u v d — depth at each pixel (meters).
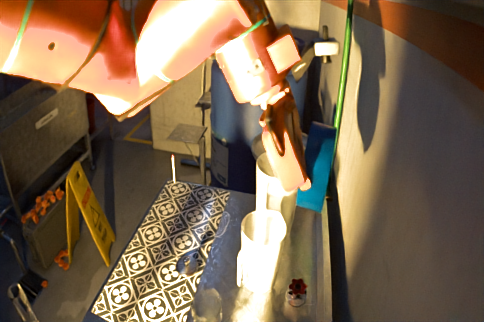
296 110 0.527
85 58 0.222
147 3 0.279
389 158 0.493
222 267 0.800
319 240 0.840
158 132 3.172
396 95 0.474
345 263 0.730
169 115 3.062
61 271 1.750
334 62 1.335
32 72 0.191
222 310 0.686
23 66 0.177
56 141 2.192
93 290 1.687
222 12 0.265
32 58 0.177
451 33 0.262
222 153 1.642
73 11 0.189
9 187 1.636
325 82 1.668
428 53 0.334
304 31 2.457
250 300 0.715
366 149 0.665
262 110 1.456
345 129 0.957
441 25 0.287
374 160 0.590
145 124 3.777
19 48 0.160
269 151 0.369
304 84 1.541
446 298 0.230
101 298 0.662
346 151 0.908
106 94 0.290
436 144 0.308
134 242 0.843
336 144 1.116
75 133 2.465
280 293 0.735
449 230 0.252
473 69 0.216
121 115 0.340
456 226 0.238
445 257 0.251
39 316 1.404
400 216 0.408
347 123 0.930
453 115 0.265
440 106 0.300
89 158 2.794
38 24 0.164
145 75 0.306
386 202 0.484
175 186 1.091
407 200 0.388
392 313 0.368
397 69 0.471
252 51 0.367
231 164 1.622
